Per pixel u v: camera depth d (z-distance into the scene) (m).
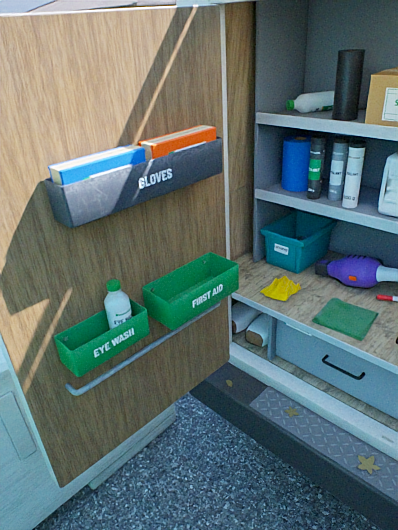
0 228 0.932
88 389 1.199
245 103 1.642
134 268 1.242
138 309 1.235
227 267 1.420
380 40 1.503
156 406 1.544
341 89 1.446
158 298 1.235
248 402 1.667
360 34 1.540
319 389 1.646
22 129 0.895
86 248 1.103
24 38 0.838
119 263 1.197
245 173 1.821
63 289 1.097
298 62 1.688
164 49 1.069
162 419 2.124
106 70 0.980
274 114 1.551
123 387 1.385
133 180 1.030
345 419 1.518
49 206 0.994
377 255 1.854
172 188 1.126
